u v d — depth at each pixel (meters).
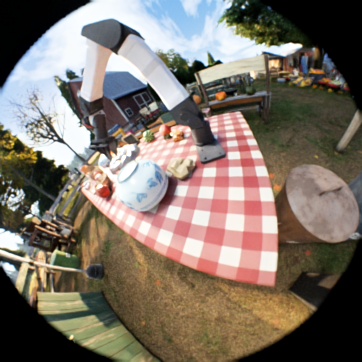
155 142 0.501
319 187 0.181
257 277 0.066
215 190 0.183
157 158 0.370
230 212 0.143
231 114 0.360
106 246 1.240
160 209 0.212
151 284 0.676
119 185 0.183
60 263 0.807
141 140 0.678
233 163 0.201
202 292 0.500
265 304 0.237
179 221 0.175
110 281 0.791
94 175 0.559
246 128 0.256
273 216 0.103
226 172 0.196
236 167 0.191
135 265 0.878
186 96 0.181
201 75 1.192
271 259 0.071
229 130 0.287
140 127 5.475
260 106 1.446
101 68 0.139
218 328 0.236
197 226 0.154
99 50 0.091
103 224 1.640
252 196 0.140
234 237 0.116
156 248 0.155
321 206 0.153
